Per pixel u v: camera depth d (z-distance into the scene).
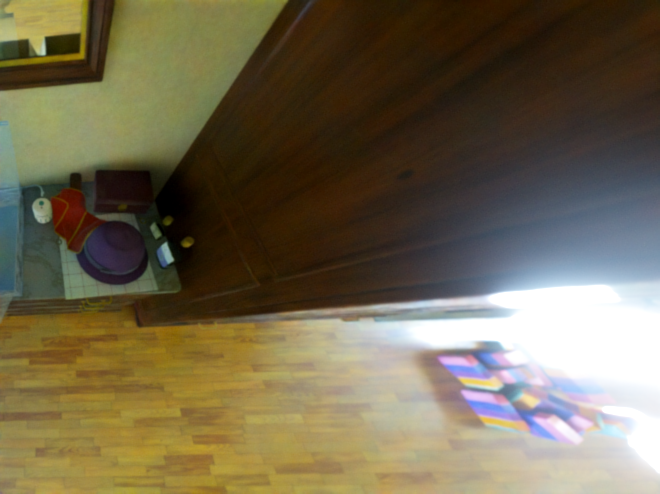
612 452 1.026
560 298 0.388
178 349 1.334
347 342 1.291
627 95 0.171
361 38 0.314
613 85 0.175
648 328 1.226
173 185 0.841
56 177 0.876
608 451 1.029
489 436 1.077
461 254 0.247
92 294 0.673
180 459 1.115
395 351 1.256
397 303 0.298
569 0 0.188
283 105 0.426
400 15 0.278
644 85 0.166
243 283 0.547
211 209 0.644
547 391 1.137
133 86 0.559
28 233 0.786
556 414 1.016
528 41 0.205
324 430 1.127
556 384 1.072
